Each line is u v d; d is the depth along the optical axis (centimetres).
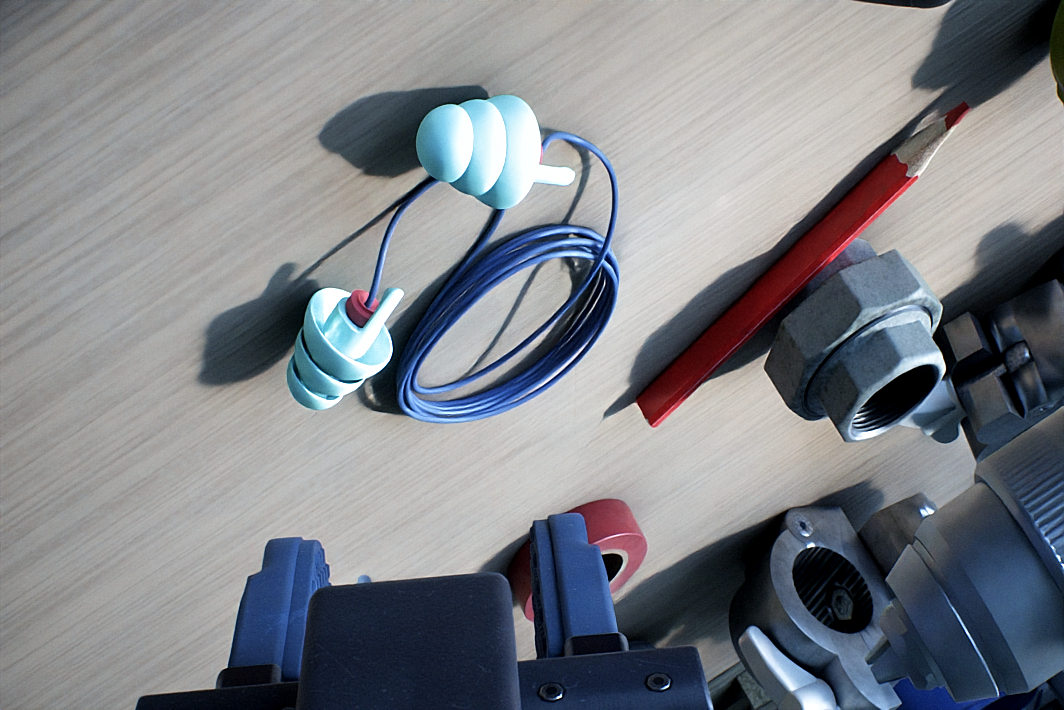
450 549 62.4
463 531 61.7
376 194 42.5
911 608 28.7
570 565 26.7
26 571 48.2
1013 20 52.5
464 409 52.9
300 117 38.6
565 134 44.0
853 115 52.0
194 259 40.8
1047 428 28.9
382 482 55.3
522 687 22.8
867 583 77.6
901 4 36.9
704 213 52.1
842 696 73.5
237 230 40.7
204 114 36.9
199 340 43.6
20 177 35.5
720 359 58.0
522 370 54.1
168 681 58.9
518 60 41.1
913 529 78.6
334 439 51.3
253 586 26.7
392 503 56.9
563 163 45.8
